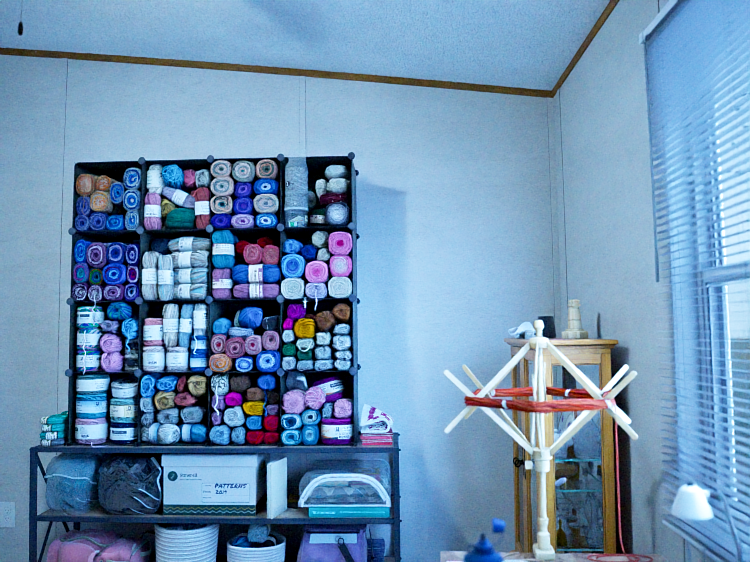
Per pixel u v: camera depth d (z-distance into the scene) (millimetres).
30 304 3077
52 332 3063
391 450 2561
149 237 2807
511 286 3015
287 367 2634
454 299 3018
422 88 3101
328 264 2785
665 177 1716
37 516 2584
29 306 3077
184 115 3127
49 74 3165
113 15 2714
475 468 2955
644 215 1974
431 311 3017
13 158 3137
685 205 1615
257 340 2651
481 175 3060
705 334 1741
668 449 1813
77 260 2719
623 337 2173
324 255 2685
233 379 2668
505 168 3059
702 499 1195
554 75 2896
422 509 2948
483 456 2958
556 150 3032
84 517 2577
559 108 2946
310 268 2661
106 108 3142
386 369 3002
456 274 3027
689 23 1570
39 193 3119
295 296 2659
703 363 1740
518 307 3006
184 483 2603
